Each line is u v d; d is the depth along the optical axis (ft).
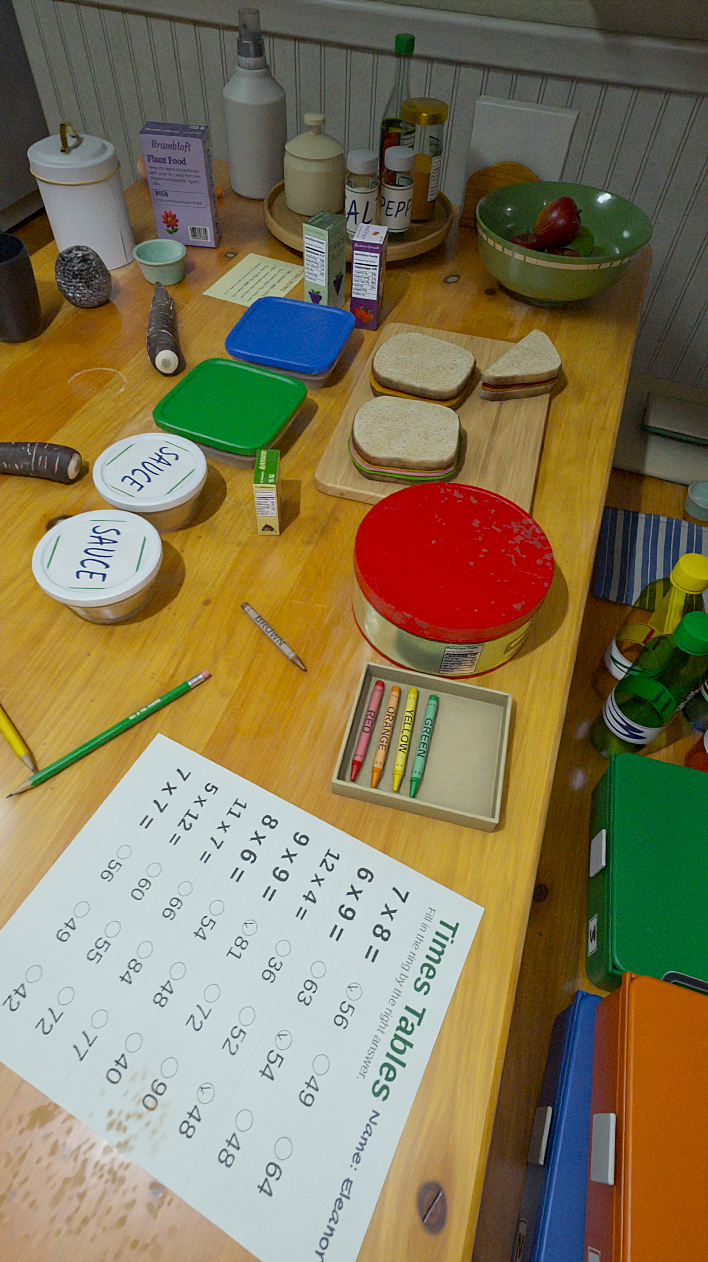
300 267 3.306
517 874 1.560
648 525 3.633
